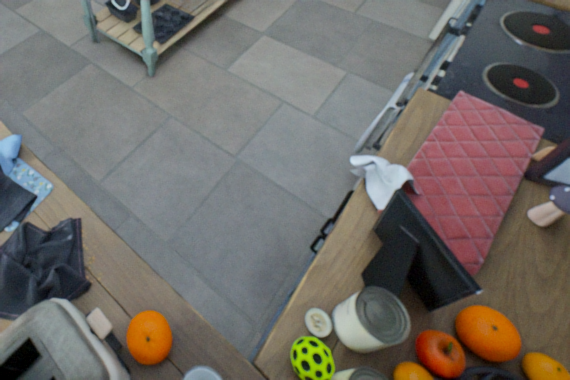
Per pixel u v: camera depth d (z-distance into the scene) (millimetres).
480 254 652
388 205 605
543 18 1093
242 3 2802
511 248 677
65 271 677
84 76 2383
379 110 2040
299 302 642
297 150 1904
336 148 1897
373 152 1867
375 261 634
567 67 970
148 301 659
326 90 2164
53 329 474
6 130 945
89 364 447
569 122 857
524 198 737
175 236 1651
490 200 721
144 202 1769
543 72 964
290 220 1663
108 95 2256
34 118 2173
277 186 1780
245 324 1406
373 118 2007
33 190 821
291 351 572
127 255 715
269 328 1236
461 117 853
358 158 780
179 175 1853
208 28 2627
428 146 810
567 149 686
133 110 2162
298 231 1628
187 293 1492
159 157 1933
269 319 1412
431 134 829
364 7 2666
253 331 1391
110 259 713
